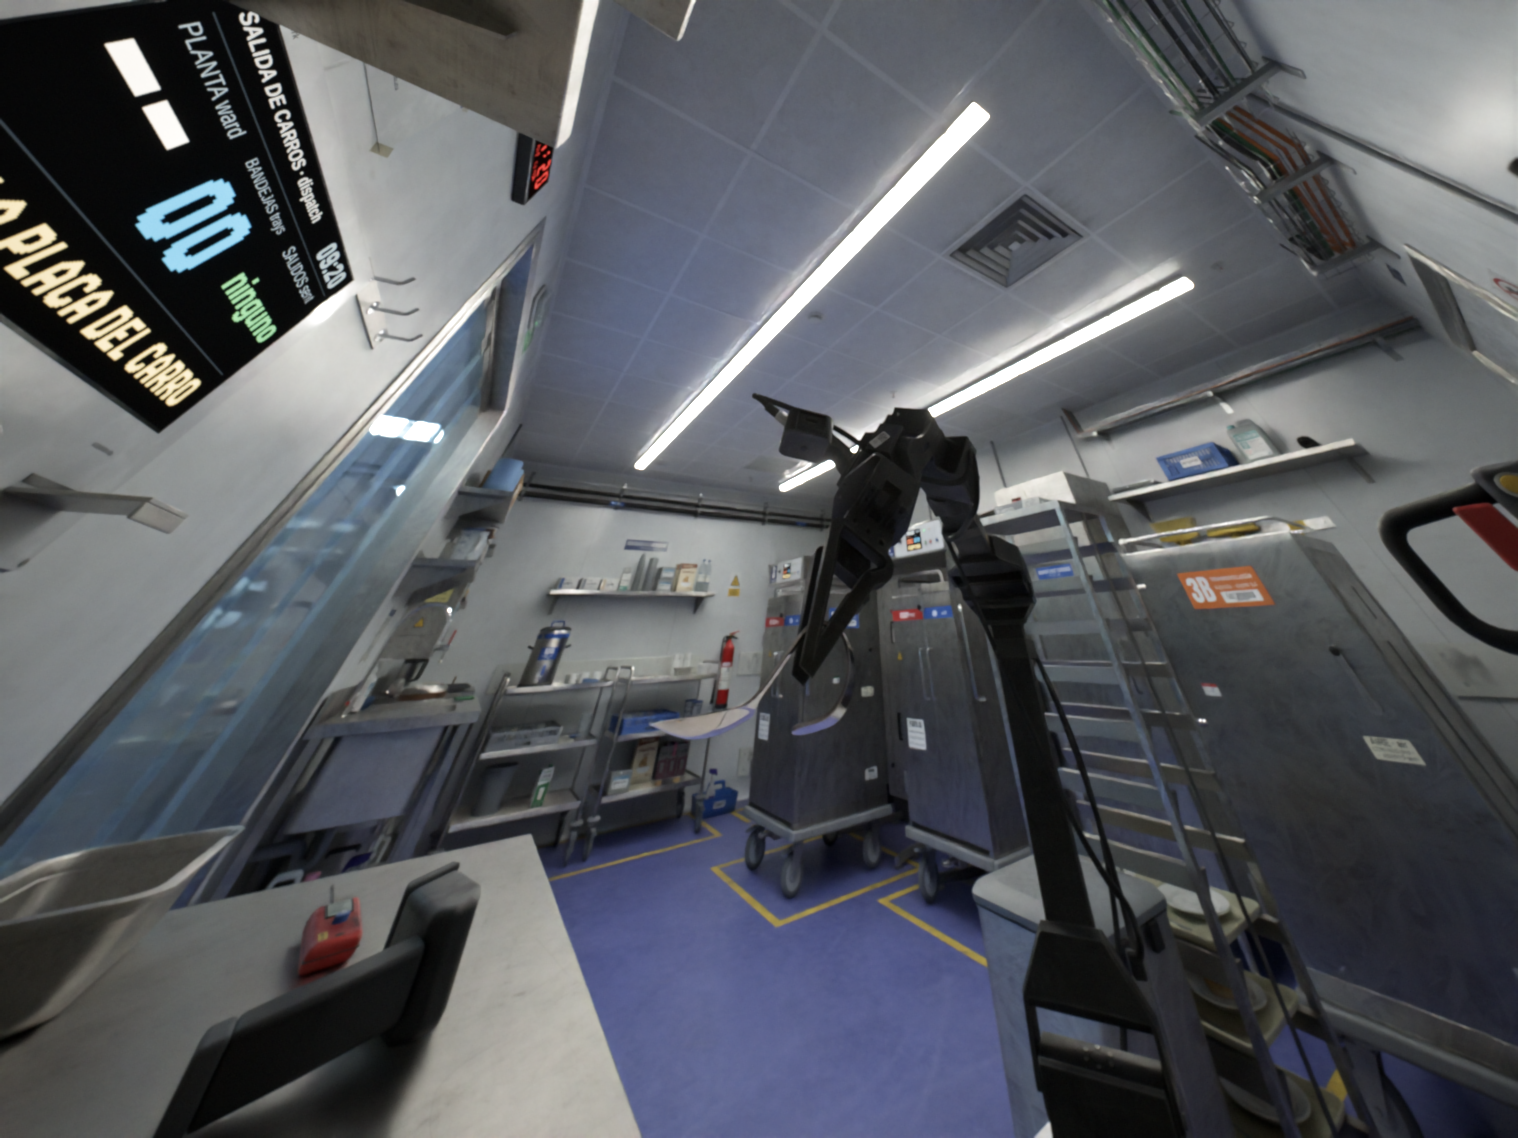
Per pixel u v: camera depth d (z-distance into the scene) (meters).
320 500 5.255
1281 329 2.798
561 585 3.749
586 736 3.300
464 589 2.796
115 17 0.244
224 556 0.707
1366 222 1.648
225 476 0.623
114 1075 0.287
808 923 2.091
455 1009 0.330
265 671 1.755
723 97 1.498
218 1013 0.334
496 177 1.003
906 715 2.711
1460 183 0.970
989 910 0.996
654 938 2.025
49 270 0.268
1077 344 2.872
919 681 2.733
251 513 0.721
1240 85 1.217
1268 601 1.613
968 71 1.453
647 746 3.438
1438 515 0.530
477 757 2.793
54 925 0.338
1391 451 2.251
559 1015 0.321
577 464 4.484
